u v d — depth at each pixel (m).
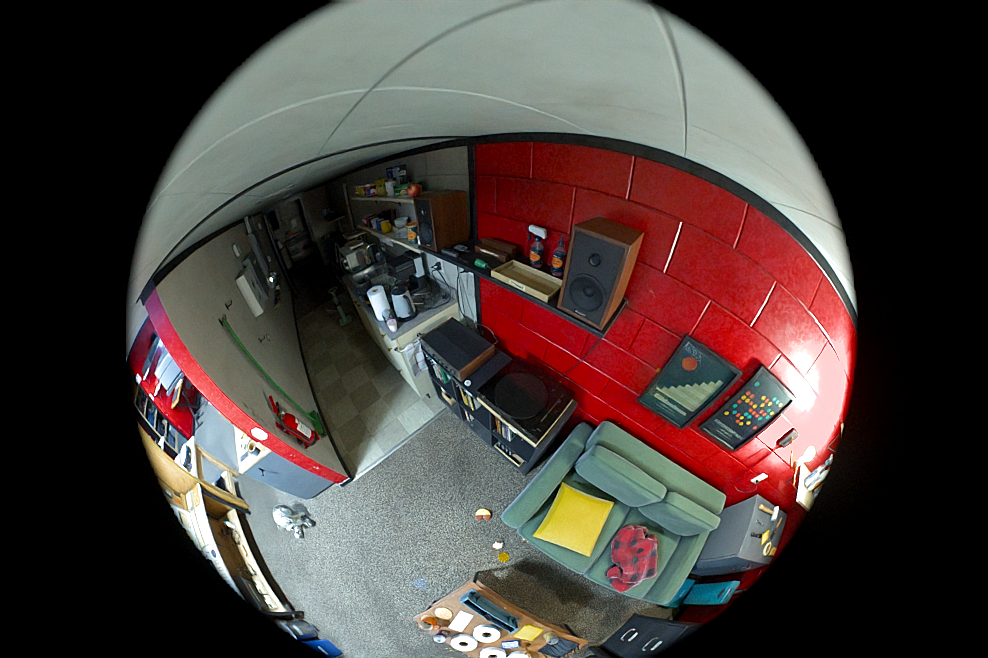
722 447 0.627
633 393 0.977
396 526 1.192
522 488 1.473
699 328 0.601
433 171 1.155
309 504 1.147
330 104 0.133
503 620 0.445
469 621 0.469
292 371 1.690
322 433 1.449
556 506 0.983
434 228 1.006
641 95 0.125
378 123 0.316
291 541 0.787
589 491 1.084
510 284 0.847
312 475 1.129
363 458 1.592
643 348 0.833
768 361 0.377
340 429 1.770
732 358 0.517
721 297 0.490
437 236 1.044
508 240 1.079
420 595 0.758
